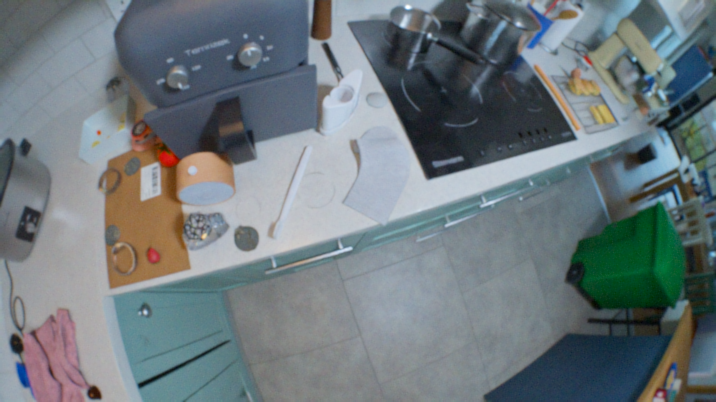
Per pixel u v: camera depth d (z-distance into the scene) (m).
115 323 0.347
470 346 1.234
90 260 0.350
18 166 0.244
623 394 0.481
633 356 0.629
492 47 0.590
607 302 1.157
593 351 0.915
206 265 0.391
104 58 0.407
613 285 1.029
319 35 0.565
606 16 0.687
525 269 1.413
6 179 0.204
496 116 0.564
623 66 0.671
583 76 0.762
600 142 0.632
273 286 1.233
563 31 0.649
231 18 0.217
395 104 0.531
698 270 0.913
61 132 0.420
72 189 0.384
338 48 0.580
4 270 0.256
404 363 1.177
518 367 1.206
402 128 0.519
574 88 0.651
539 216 1.547
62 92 0.387
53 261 0.324
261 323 1.166
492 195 0.900
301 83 0.348
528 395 0.922
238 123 0.314
